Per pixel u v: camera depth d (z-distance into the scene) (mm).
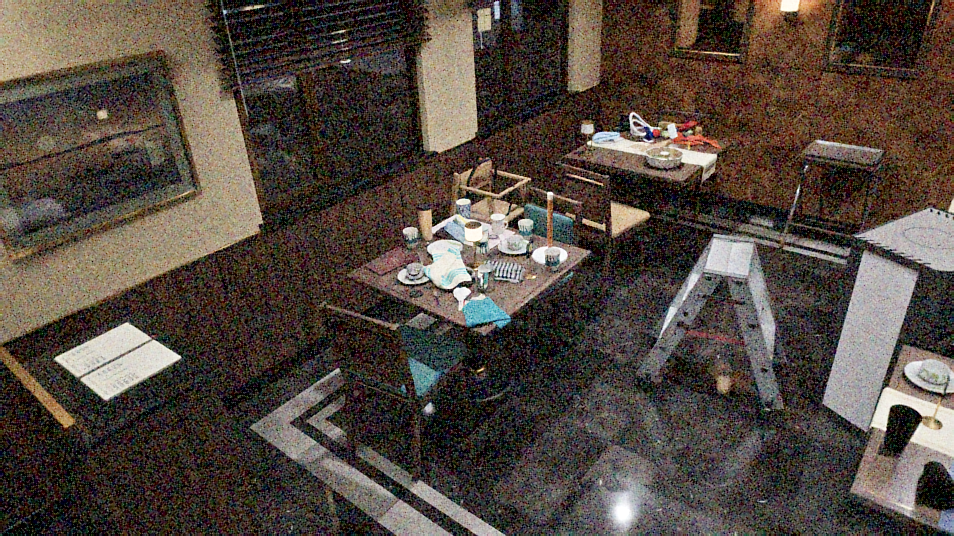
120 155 2677
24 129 2382
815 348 3688
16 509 2727
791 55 4637
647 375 3383
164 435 2152
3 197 2388
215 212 3107
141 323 2521
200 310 3171
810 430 3125
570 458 3048
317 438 3252
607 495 2845
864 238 2835
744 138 5095
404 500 2878
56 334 2666
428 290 3037
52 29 2377
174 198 2898
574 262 3204
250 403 3517
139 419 2051
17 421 2637
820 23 4438
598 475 2948
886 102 4377
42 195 2488
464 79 4277
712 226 5132
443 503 2853
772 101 4848
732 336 3830
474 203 4715
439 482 2960
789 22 4559
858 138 4576
